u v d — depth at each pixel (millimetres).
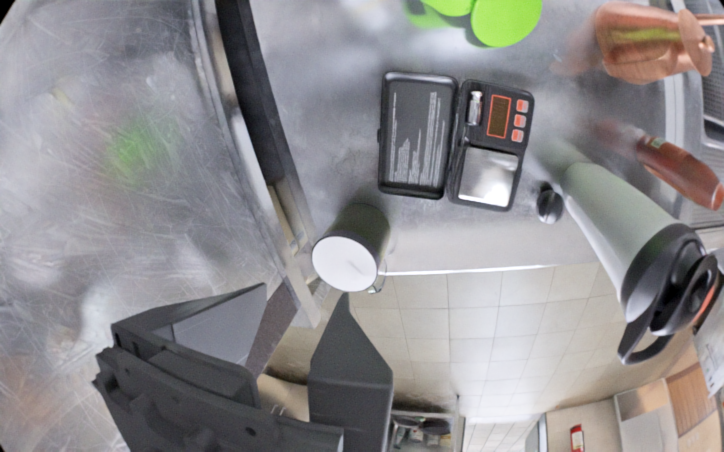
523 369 1768
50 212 102
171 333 68
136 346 55
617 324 1292
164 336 64
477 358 1808
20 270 66
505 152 270
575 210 229
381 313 1784
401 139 305
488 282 1420
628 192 152
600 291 1219
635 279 112
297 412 2239
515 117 245
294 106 315
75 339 114
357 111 301
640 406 1356
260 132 472
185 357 54
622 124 200
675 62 61
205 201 293
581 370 1629
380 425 54
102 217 160
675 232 87
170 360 50
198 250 280
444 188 317
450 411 2430
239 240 349
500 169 278
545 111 236
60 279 110
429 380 2130
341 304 111
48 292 95
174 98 233
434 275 1495
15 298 56
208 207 298
